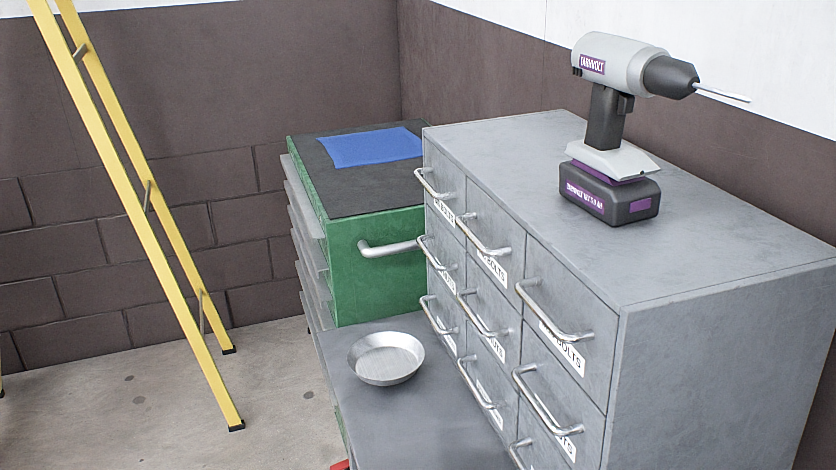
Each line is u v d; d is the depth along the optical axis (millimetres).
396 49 2498
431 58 2149
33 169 2278
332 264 1513
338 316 1580
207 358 2109
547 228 816
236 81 2364
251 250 2665
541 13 1398
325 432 2224
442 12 1976
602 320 693
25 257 2395
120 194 1832
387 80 2540
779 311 718
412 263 1580
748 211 839
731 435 792
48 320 2524
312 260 1598
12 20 2070
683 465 787
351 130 2053
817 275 712
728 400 759
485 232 982
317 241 1678
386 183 1649
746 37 877
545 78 1431
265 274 2731
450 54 1972
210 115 2387
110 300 2568
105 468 2115
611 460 739
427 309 1262
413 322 1406
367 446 1087
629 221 812
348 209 1515
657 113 1084
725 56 919
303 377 2490
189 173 2451
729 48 909
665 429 745
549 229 814
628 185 809
